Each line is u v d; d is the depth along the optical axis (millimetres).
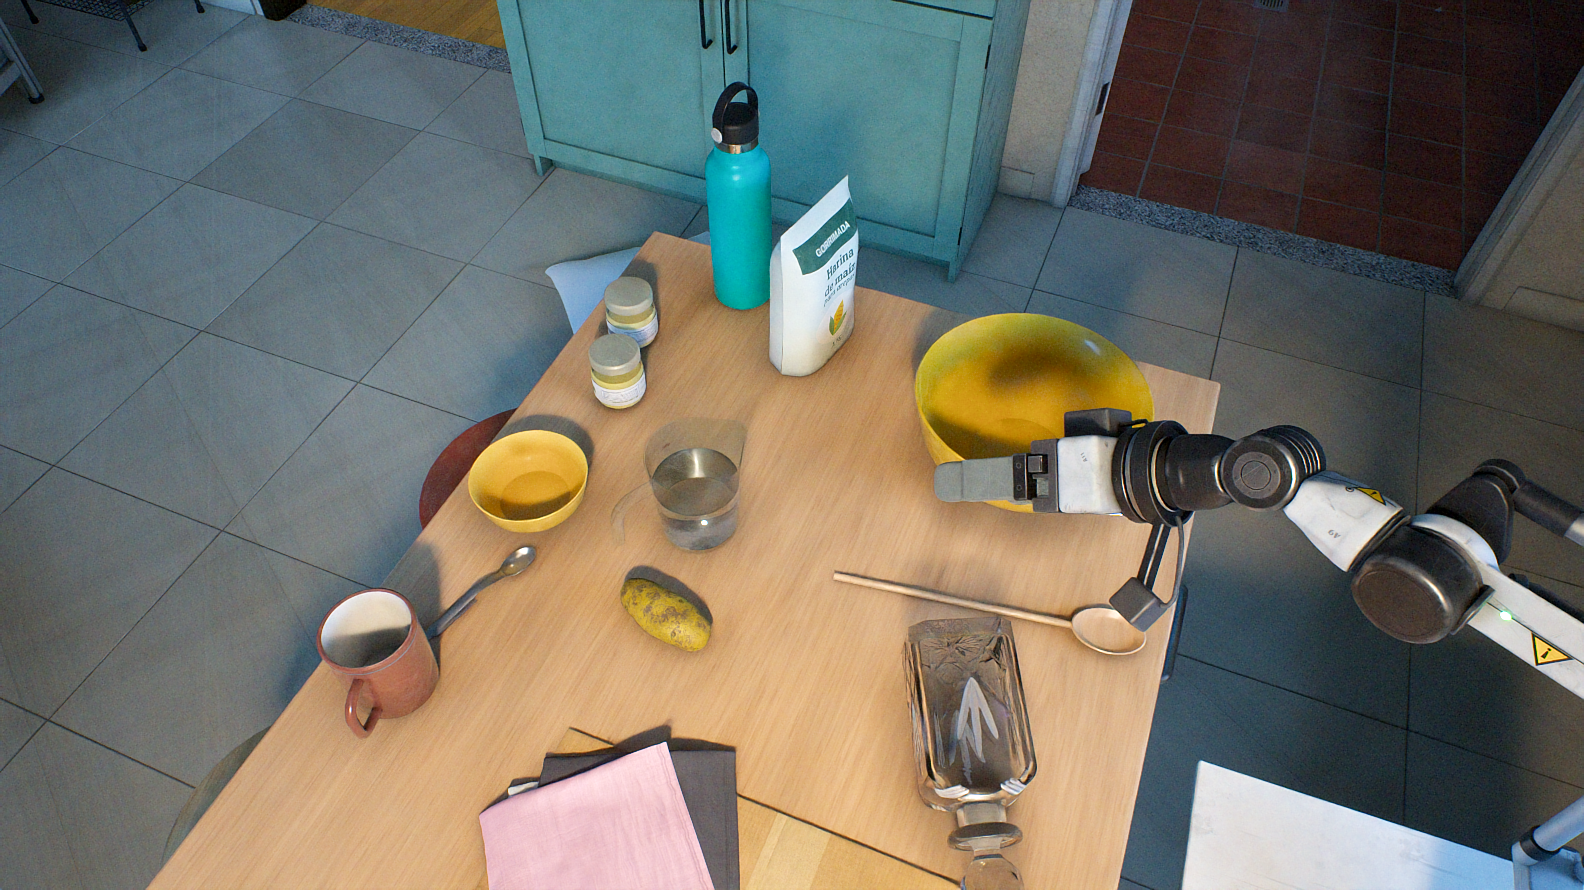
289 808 915
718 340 1282
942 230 2570
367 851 892
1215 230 2842
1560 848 825
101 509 2243
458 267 2741
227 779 1201
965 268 2743
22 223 2852
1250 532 2210
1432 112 3202
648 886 857
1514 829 1815
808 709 975
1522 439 2374
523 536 1098
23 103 3219
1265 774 1876
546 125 2829
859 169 2545
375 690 920
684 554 1084
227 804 917
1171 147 3085
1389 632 607
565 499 1121
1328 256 2774
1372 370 2511
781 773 936
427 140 3099
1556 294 2562
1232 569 2152
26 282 2701
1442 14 3576
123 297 2665
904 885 871
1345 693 1976
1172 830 1813
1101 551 1087
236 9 3569
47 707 1954
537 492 1127
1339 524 610
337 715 970
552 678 994
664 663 1004
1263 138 3115
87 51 3409
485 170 3007
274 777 932
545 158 2973
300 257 2764
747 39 2403
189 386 2470
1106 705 978
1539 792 1856
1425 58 3398
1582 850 1792
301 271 2729
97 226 2844
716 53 2456
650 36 2502
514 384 2477
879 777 934
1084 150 2824
